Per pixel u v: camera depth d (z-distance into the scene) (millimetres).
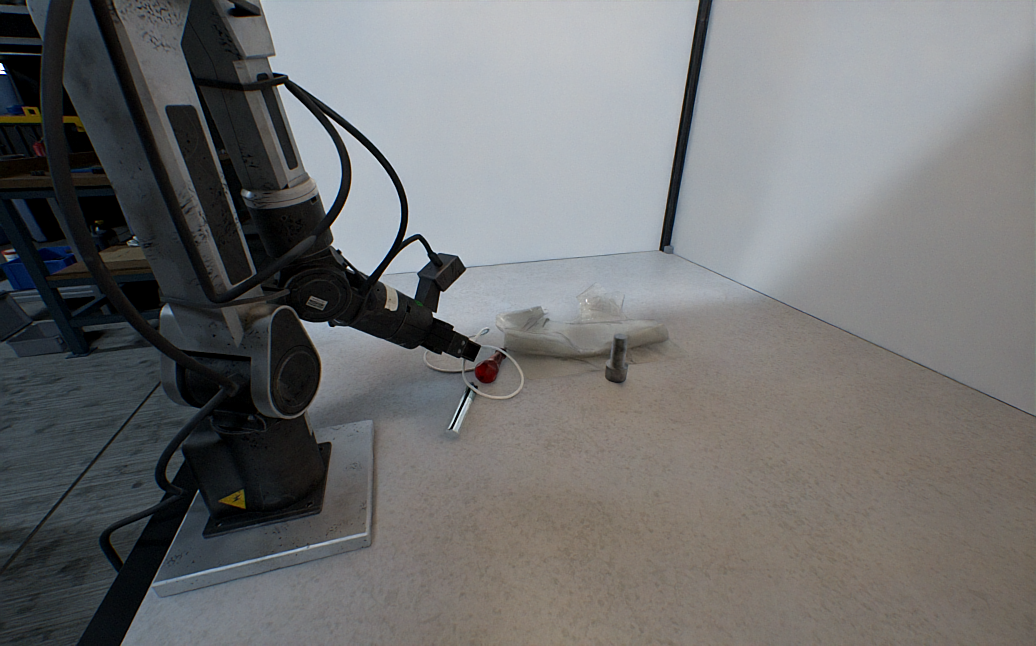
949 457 439
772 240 821
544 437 466
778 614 299
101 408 1795
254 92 290
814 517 372
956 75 530
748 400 529
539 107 901
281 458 337
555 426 483
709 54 915
